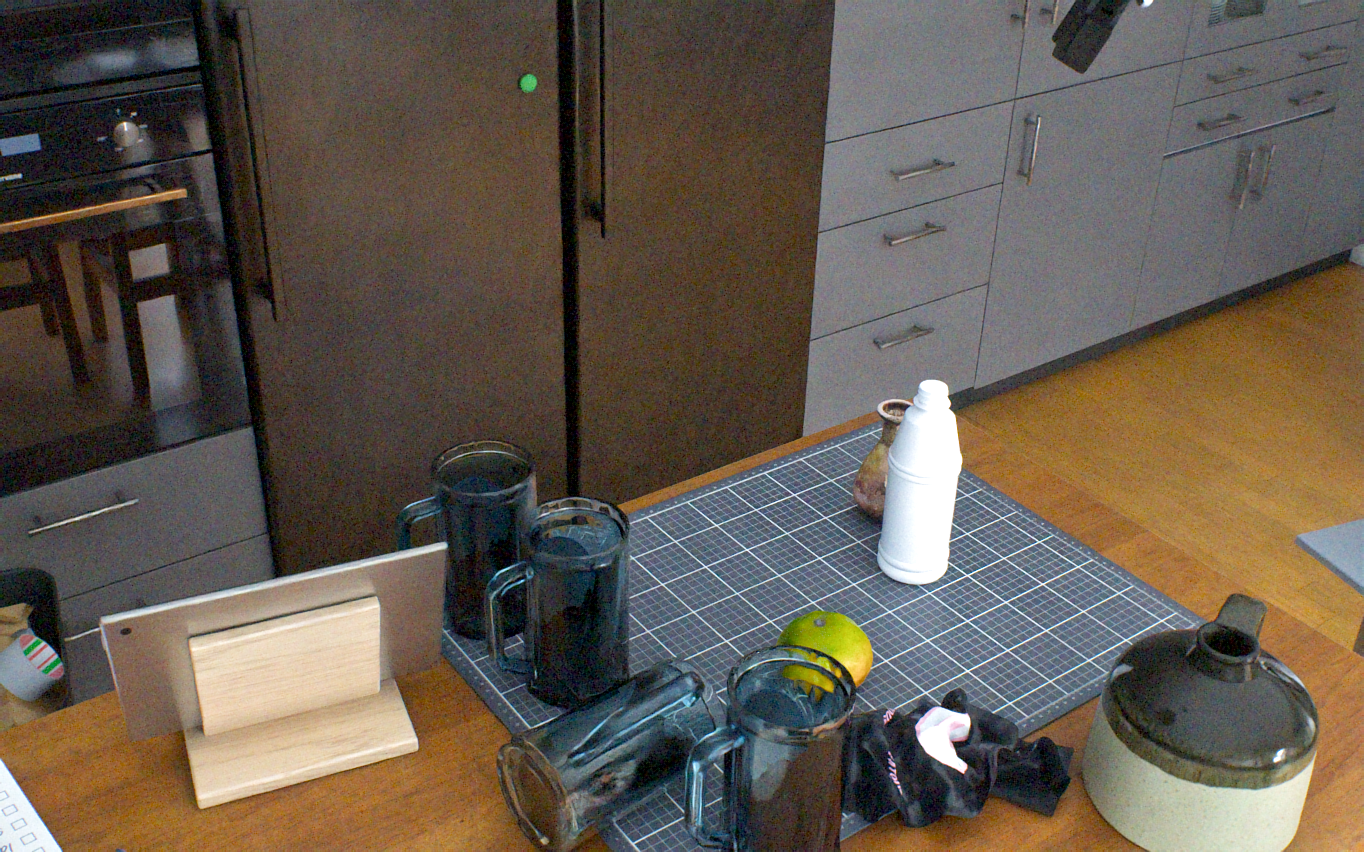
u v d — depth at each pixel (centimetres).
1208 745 103.8
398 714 117.7
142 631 103.5
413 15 227.4
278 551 256.4
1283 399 387.6
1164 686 107.1
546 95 248.1
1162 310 403.0
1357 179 436.5
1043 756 113.9
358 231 237.8
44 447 225.0
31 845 105.7
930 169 315.2
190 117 216.6
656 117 264.3
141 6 205.7
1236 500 343.9
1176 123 369.3
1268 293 445.9
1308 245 435.9
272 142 222.5
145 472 237.0
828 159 301.7
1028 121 332.5
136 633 103.4
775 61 275.3
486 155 246.1
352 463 256.7
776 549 141.1
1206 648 106.2
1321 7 386.0
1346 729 121.4
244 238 226.4
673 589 135.1
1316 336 421.1
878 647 128.6
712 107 271.0
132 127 209.7
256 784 110.9
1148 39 348.0
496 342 264.2
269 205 221.0
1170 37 352.7
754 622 131.2
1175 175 378.9
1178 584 138.4
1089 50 117.0
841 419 340.2
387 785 112.7
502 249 256.2
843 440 159.3
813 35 278.2
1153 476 352.2
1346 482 352.3
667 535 142.6
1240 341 416.9
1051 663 127.4
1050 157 344.9
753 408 313.0
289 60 218.6
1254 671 106.2
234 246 227.1
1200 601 136.2
